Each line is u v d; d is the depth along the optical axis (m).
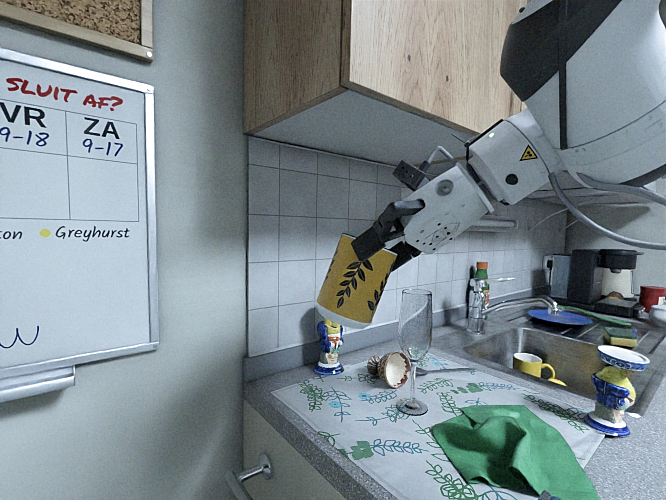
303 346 0.779
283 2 0.525
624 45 0.226
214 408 0.673
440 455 0.479
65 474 0.525
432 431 0.537
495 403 0.628
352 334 0.877
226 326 0.674
